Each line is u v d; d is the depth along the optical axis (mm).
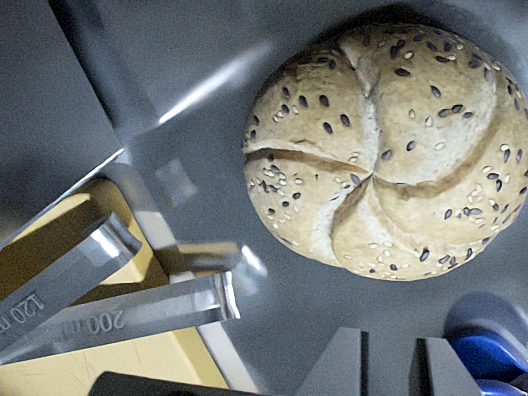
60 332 362
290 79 271
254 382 390
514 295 323
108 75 340
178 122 339
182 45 323
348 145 261
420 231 268
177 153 346
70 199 352
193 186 351
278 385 386
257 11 306
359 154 262
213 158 342
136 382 107
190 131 339
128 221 363
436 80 251
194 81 328
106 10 327
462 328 338
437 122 252
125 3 323
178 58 326
